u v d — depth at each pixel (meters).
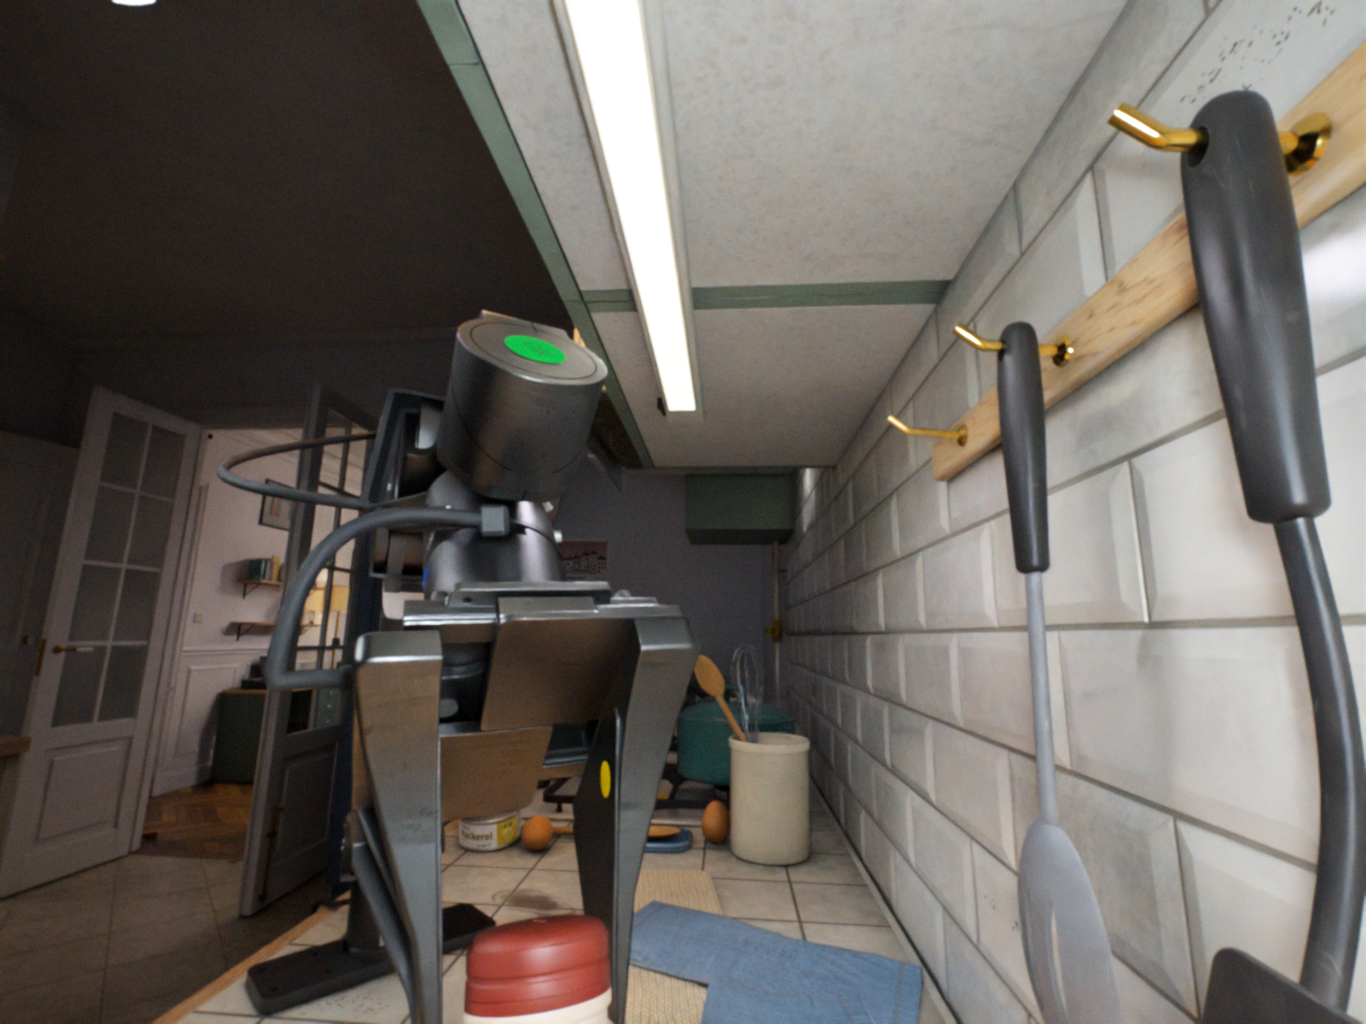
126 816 3.266
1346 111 0.164
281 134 2.253
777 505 1.661
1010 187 0.395
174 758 4.617
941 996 0.519
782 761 0.832
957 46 0.302
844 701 0.932
